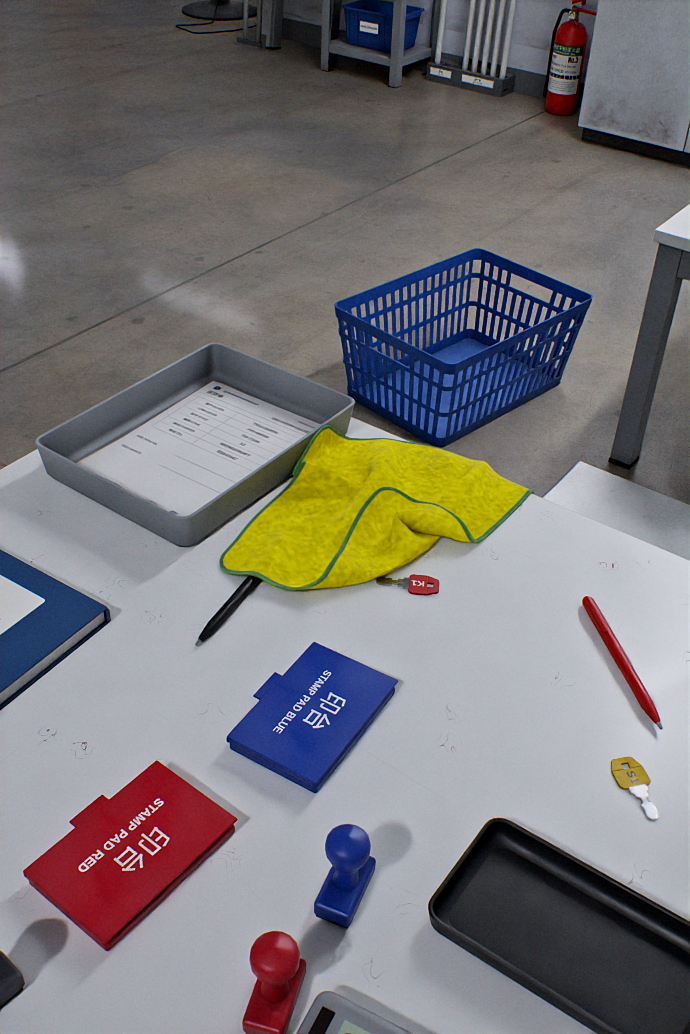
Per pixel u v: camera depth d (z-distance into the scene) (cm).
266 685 76.4
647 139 398.6
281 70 481.8
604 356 276.8
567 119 439.6
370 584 87.6
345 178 373.7
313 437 98.6
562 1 436.6
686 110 384.8
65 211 340.5
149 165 376.9
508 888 65.0
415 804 70.2
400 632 83.2
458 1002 59.5
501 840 67.6
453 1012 59.0
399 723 75.8
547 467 234.9
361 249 325.2
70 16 550.4
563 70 431.8
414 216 348.0
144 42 513.0
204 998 59.1
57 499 95.2
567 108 441.0
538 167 390.9
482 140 413.2
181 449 101.0
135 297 293.4
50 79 457.8
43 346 269.6
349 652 81.3
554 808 70.4
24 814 68.3
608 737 75.5
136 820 66.6
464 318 277.2
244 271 309.4
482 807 70.2
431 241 332.2
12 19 541.4
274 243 326.3
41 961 60.4
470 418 240.7
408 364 268.0
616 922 63.4
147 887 62.9
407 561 88.8
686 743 75.3
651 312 213.7
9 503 94.5
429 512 91.6
